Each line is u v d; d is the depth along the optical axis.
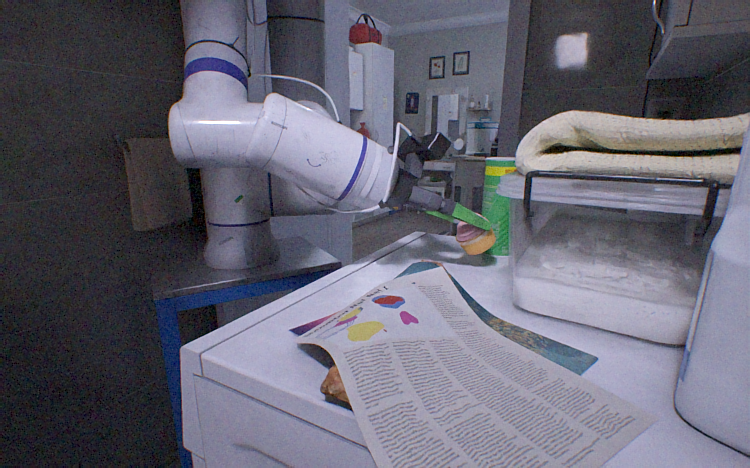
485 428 0.299
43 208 0.947
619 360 0.395
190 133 0.568
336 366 0.330
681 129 0.367
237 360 0.392
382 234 4.459
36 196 0.932
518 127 1.422
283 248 1.195
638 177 0.367
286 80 0.913
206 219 1.256
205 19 0.633
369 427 0.284
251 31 1.270
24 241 0.923
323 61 0.943
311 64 0.911
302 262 1.063
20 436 0.968
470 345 0.408
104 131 1.039
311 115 0.506
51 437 1.027
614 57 1.251
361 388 0.303
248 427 0.392
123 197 1.102
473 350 0.401
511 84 1.400
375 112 4.743
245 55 0.668
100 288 1.082
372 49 4.538
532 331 0.453
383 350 0.336
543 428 0.301
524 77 1.389
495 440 0.287
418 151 0.569
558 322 0.475
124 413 1.188
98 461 1.140
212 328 1.431
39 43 0.899
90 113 1.005
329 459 0.343
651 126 0.382
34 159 0.919
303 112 0.501
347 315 0.413
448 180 5.788
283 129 0.481
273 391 0.358
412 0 4.552
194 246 1.320
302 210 1.042
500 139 1.462
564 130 0.428
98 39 0.999
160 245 1.216
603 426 0.304
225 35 0.635
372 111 4.718
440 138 0.542
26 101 0.893
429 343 0.378
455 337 0.409
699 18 0.667
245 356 0.399
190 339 1.355
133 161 1.039
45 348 0.989
